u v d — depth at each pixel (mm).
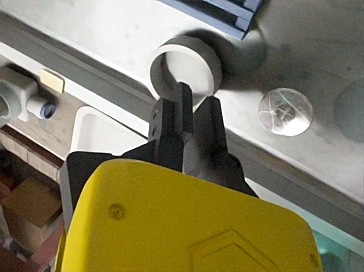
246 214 119
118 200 97
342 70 180
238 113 226
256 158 237
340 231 213
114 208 97
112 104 235
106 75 253
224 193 120
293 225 130
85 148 309
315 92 194
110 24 228
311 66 186
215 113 173
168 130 149
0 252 1198
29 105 294
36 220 1508
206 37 204
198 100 221
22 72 301
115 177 102
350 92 185
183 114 158
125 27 224
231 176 152
